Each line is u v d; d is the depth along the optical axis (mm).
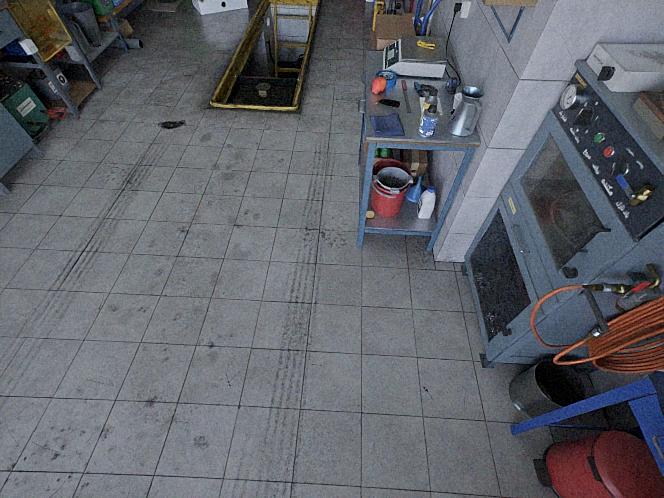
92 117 2987
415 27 2275
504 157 1470
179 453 1480
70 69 3476
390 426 1559
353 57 3831
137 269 2046
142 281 1996
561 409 1231
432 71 1795
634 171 887
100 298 1923
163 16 4367
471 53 1693
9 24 2347
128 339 1782
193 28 4179
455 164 1832
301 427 1548
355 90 3394
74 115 2918
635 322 1091
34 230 2209
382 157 2147
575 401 1462
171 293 1951
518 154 1455
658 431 876
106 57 3657
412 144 1534
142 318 1854
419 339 1817
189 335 1801
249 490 1406
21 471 1438
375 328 1848
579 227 1339
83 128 2886
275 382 1664
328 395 1634
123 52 3740
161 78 3431
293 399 1619
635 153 888
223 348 1762
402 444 1517
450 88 1712
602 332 989
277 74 5271
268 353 1751
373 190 2019
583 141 1079
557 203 1418
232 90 3442
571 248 1274
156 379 1663
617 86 990
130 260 2084
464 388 1670
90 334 1794
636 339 1050
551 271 1192
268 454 1483
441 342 1810
